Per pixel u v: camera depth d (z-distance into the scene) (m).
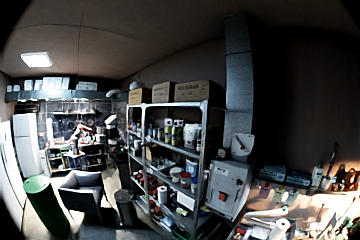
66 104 2.540
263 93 0.961
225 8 0.709
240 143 0.840
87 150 3.059
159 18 0.899
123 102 2.342
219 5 0.685
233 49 0.833
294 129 0.780
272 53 0.847
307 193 0.487
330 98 0.513
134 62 2.051
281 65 0.809
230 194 0.792
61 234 0.549
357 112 0.275
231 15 0.782
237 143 0.862
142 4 0.669
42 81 1.431
